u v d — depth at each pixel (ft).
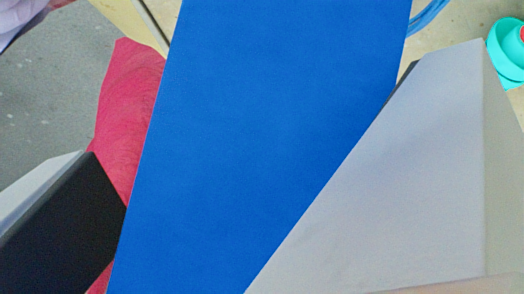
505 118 0.349
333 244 0.275
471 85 0.332
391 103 0.350
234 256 0.373
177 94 0.372
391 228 0.268
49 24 5.273
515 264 0.268
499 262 0.249
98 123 2.083
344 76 0.379
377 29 0.384
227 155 0.372
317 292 0.255
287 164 0.373
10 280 0.422
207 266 0.373
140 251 0.372
